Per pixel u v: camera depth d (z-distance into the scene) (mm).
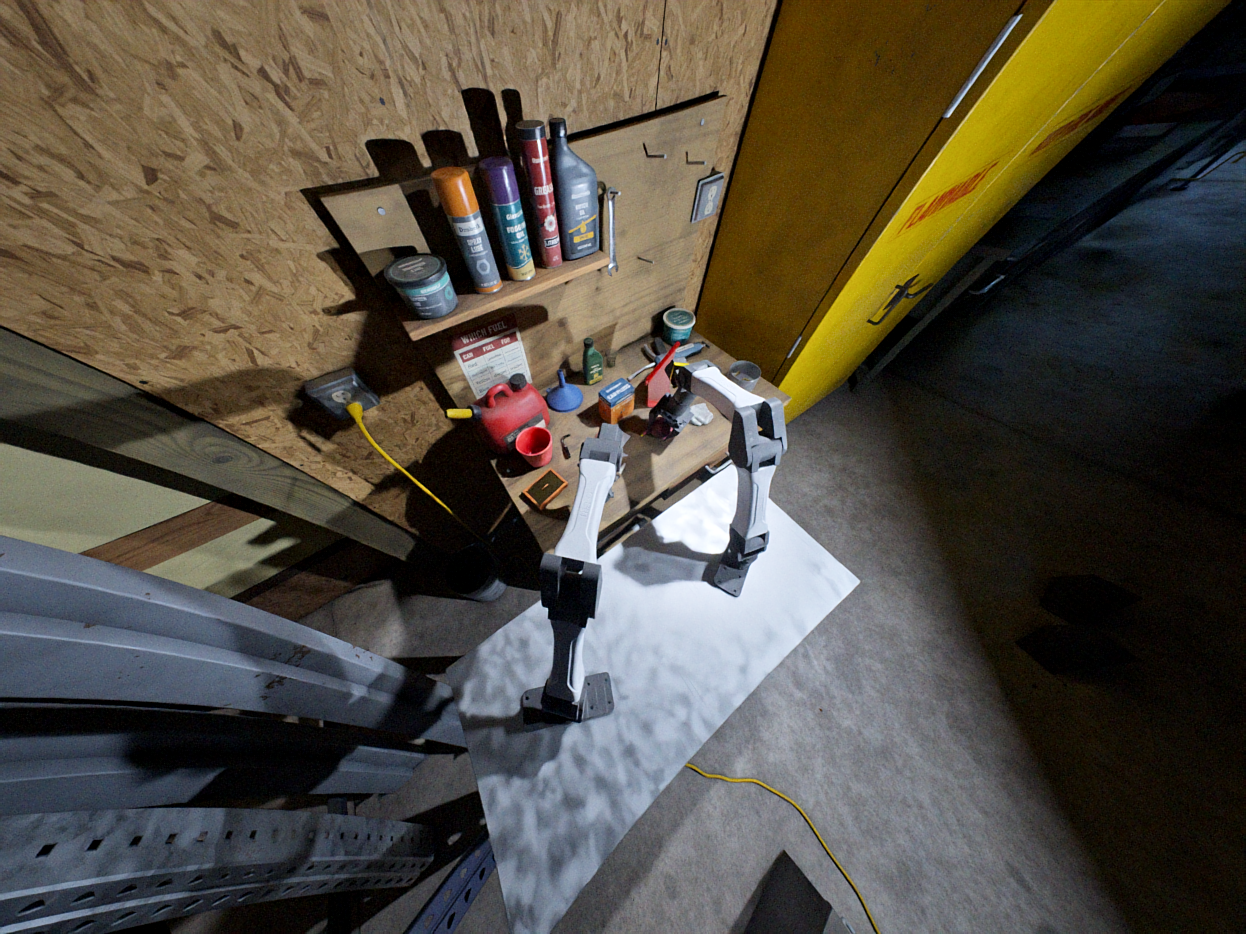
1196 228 3006
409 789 1239
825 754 1249
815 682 1360
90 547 905
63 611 442
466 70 574
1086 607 1469
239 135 503
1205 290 2598
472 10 544
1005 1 613
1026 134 900
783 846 1140
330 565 1424
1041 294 2716
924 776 1227
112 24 435
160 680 514
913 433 2034
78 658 455
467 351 888
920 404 2160
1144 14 805
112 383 613
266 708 630
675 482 980
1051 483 1829
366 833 967
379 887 1026
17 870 568
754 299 1171
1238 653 1450
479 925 1085
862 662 1396
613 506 897
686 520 916
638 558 862
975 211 1116
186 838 689
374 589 1625
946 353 2414
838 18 743
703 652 740
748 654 736
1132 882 1150
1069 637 1387
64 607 440
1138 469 1865
